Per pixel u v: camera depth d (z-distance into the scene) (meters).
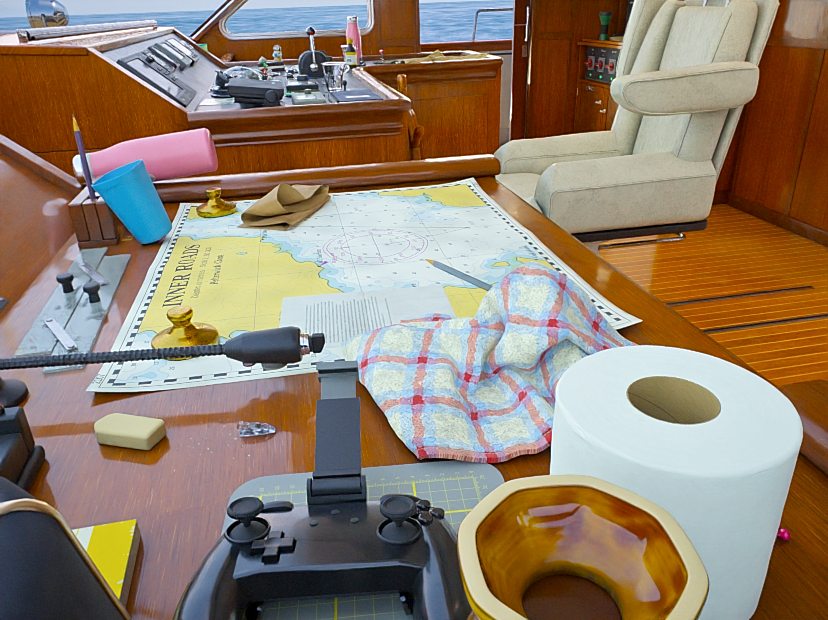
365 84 2.429
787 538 0.378
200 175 1.822
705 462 0.282
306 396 0.539
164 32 2.912
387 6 4.409
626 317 0.637
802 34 3.322
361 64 2.978
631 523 0.230
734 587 0.309
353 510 0.366
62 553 0.152
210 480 0.446
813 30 3.252
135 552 0.385
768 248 3.318
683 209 2.108
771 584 0.353
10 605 0.131
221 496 0.431
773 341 2.438
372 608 0.344
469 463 0.449
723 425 0.306
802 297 2.778
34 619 0.132
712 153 2.096
